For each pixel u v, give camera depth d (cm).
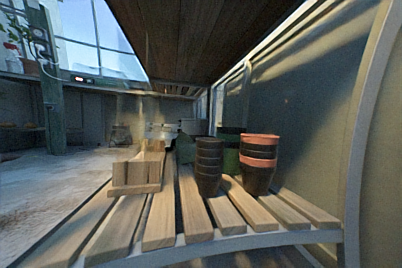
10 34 162.8
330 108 41.4
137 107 219.4
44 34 144.2
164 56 74.3
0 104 164.5
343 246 30.0
